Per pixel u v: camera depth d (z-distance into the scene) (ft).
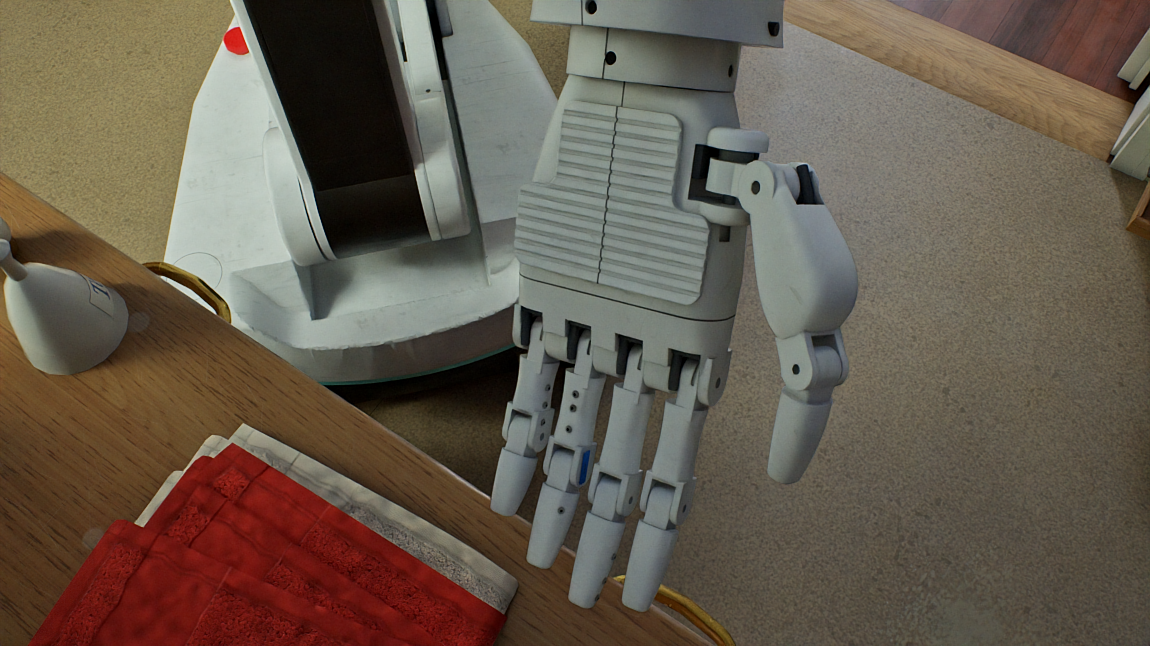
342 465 1.696
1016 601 4.104
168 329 1.837
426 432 4.547
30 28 5.877
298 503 1.588
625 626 1.552
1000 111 5.352
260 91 3.942
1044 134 5.276
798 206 0.822
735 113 0.941
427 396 4.636
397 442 1.714
